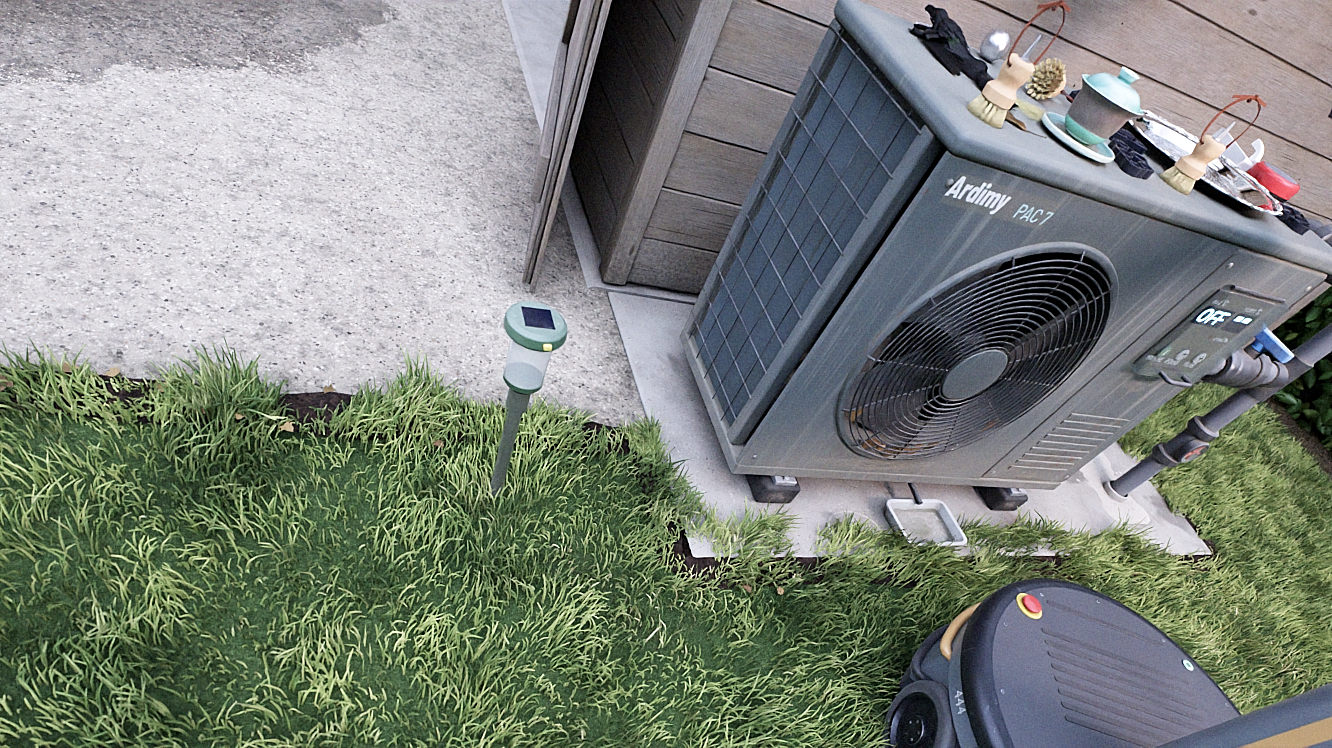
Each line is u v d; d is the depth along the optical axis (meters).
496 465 1.153
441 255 1.532
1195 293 1.191
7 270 1.123
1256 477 2.370
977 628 1.063
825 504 1.486
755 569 1.314
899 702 1.200
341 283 1.373
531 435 1.297
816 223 1.109
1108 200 0.968
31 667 0.827
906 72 0.917
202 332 1.187
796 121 1.154
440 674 0.995
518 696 1.016
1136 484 1.880
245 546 1.003
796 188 1.155
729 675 1.129
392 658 0.984
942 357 1.229
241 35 1.760
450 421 1.241
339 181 1.557
